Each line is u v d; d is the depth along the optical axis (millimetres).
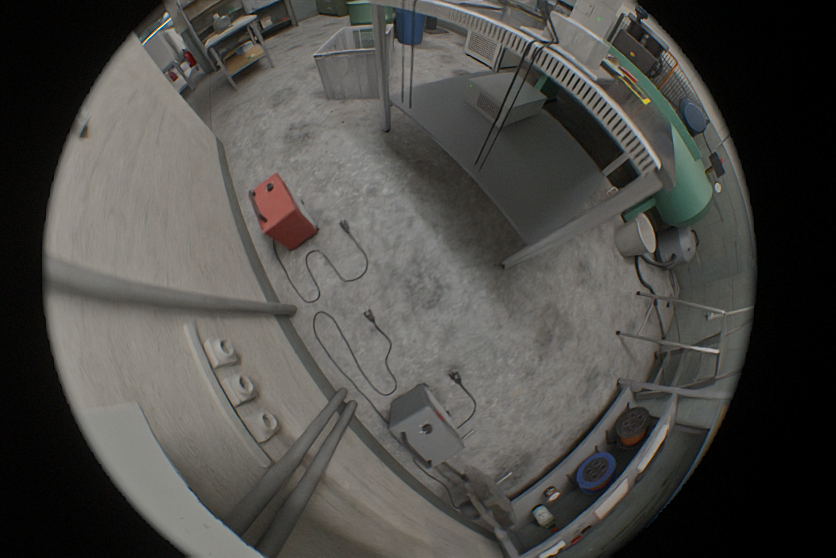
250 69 1444
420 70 1265
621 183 1080
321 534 197
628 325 868
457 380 830
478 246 972
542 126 869
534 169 804
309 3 1544
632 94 198
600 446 609
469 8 228
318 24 1703
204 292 462
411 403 684
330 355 883
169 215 409
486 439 790
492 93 735
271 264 964
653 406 532
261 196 742
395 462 750
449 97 894
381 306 924
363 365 875
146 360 179
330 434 533
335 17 1763
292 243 903
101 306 107
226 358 381
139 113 223
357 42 1174
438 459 551
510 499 677
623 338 854
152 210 329
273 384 523
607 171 790
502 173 795
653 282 917
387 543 264
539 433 777
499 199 770
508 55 1136
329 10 1651
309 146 1102
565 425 774
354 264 960
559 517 412
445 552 300
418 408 614
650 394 583
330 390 809
